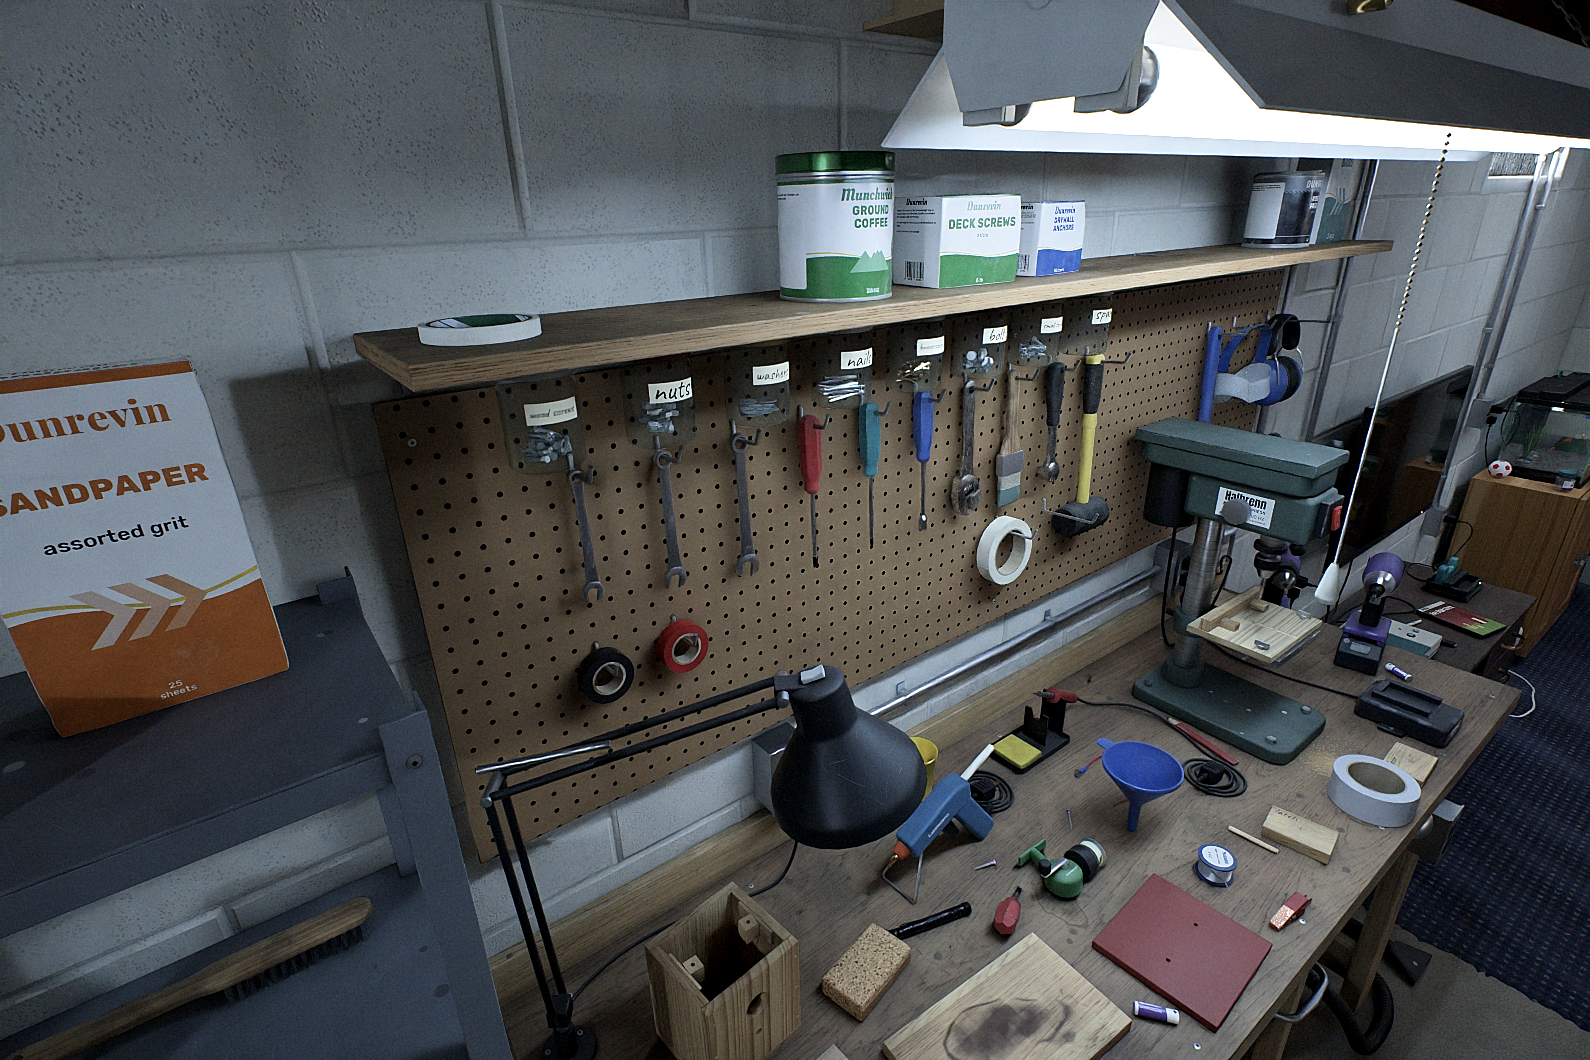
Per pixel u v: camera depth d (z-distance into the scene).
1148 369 1.465
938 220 0.880
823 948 1.054
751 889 1.147
